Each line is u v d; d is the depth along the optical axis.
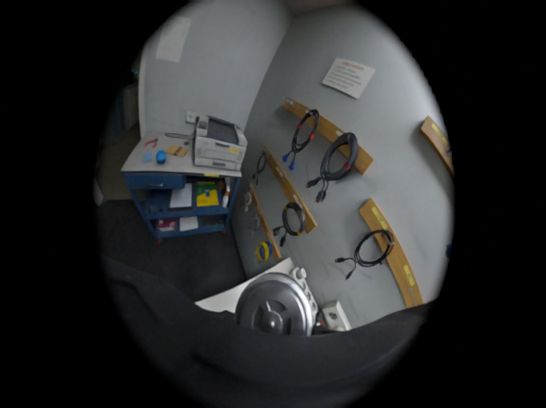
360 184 0.285
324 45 0.287
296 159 0.502
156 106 0.399
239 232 1.138
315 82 0.373
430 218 0.097
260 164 0.761
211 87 0.588
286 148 0.552
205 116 0.612
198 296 0.712
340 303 0.314
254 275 0.896
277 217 0.624
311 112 0.363
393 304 0.154
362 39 0.147
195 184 0.956
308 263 0.454
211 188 1.051
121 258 0.323
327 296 0.365
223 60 0.487
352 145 0.242
